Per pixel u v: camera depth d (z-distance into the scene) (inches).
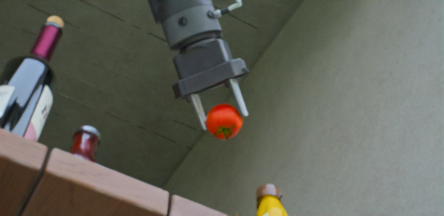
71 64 114.86
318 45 90.25
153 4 36.63
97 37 110.43
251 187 91.31
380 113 66.97
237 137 106.01
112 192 23.39
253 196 89.26
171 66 114.60
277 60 103.57
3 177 22.74
